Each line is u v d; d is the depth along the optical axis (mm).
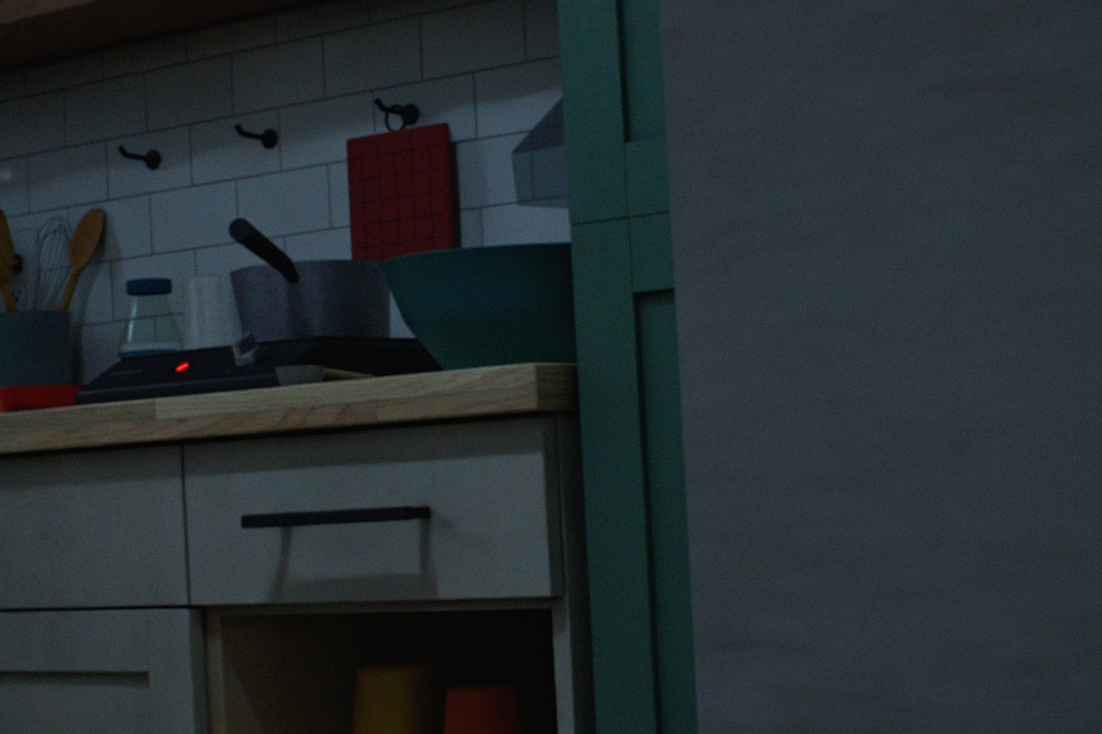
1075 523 184
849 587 195
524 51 3062
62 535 2646
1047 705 185
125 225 3463
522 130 3063
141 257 3444
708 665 203
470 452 2327
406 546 2371
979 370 189
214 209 3364
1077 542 184
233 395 2471
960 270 190
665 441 2236
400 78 3176
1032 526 186
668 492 2233
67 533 2642
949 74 190
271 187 3304
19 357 3371
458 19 3123
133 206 3454
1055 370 185
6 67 3592
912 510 192
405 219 3130
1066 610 184
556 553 2282
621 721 2251
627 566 2248
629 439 2248
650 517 2244
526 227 3059
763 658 200
